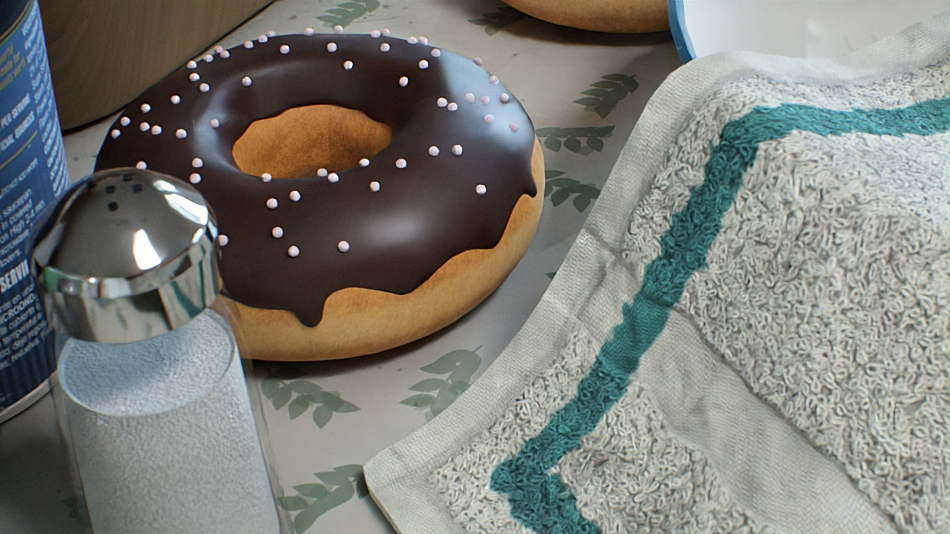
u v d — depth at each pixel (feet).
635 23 1.582
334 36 1.377
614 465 1.081
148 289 0.913
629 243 1.122
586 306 1.142
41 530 1.126
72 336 0.931
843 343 0.978
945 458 0.937
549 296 1.165
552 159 1.465
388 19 1.662
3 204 1.134
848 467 0.962
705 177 1.076
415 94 1.295
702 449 1.035
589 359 1.128
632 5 1.564
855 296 0.979
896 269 0.967
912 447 0.945
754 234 1.040
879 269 0.973
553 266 1.348
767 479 0.991
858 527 0.952
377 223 1.188
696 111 1.090
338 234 1.181
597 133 1.496
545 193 1.426
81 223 0.915
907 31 1.199
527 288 1.327
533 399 1.144
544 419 1.132
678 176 1.094
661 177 1.105
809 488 0.972
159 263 0.914
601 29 1.599
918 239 0.968
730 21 1.296
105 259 0.907
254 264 1.177
